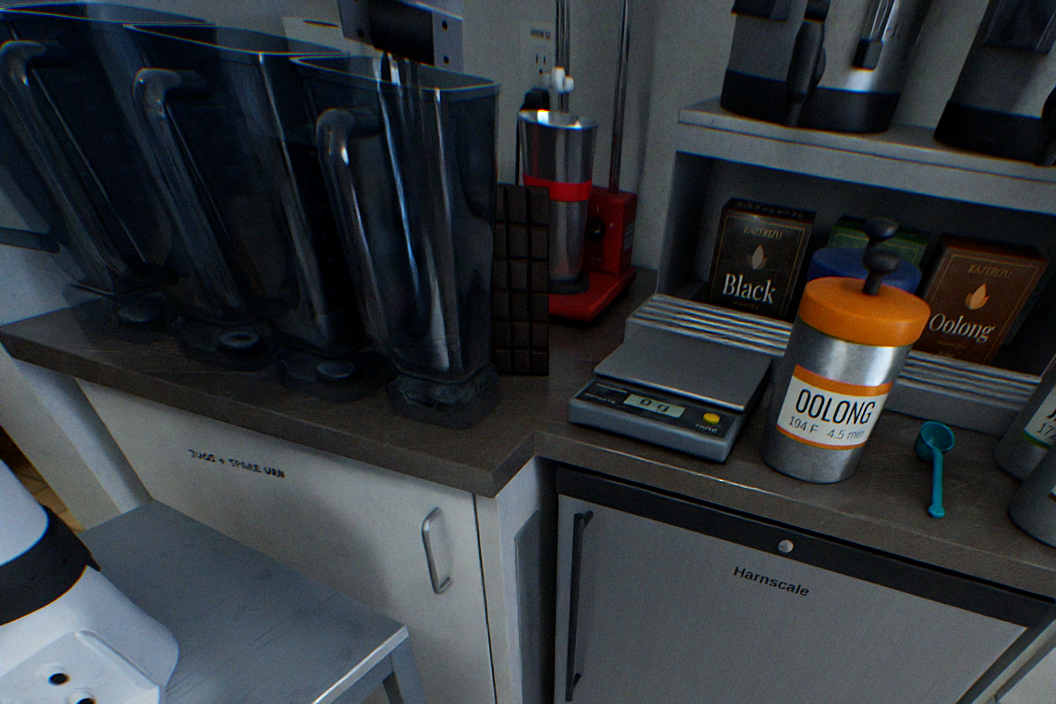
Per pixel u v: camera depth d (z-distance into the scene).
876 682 0.712
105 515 0.829
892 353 0.489
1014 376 0.748
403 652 0.577
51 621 0.402
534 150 0.684
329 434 0.574
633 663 0.840
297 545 0.759
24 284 0.644
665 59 0.827
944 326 0.792
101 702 0.451
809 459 0.565
